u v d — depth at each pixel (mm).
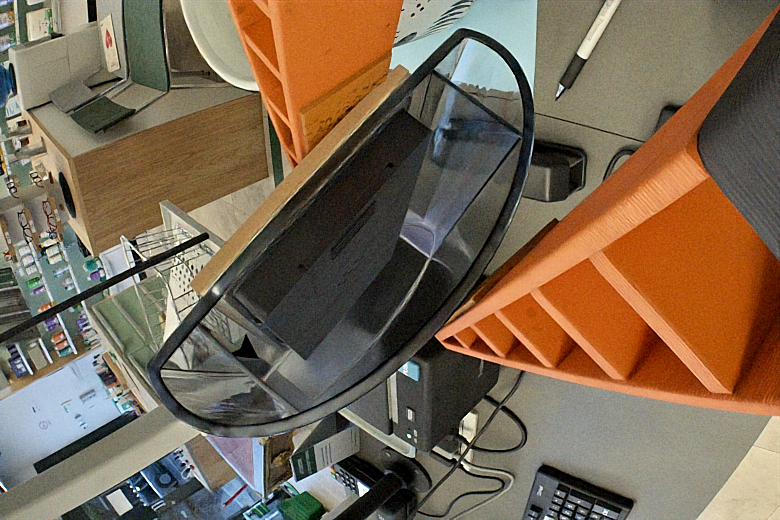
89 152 1686
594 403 523
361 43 81
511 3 438
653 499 512
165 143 1970
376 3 75
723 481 444
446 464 671
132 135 1837
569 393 540
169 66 1937
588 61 415
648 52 382
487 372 555
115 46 2213
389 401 496
